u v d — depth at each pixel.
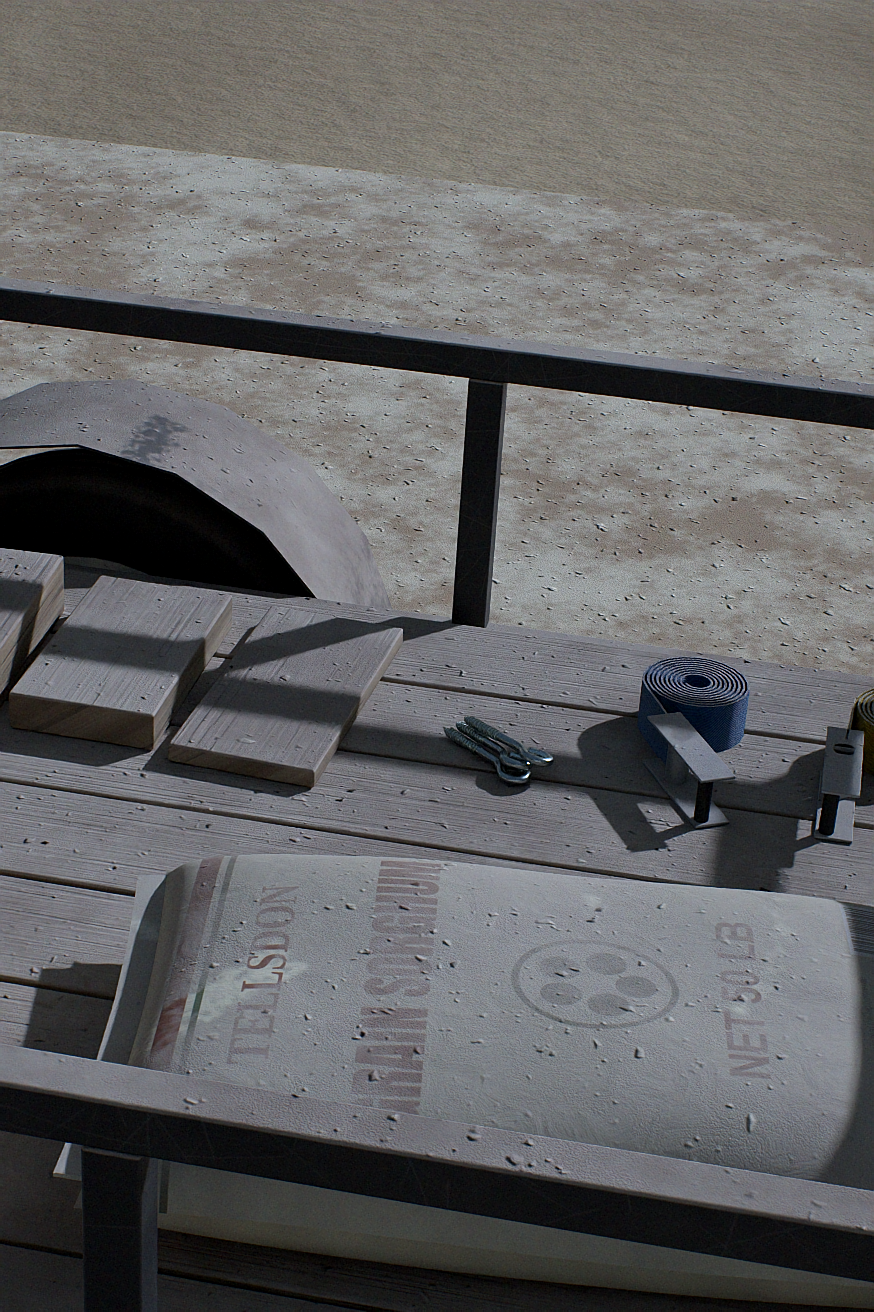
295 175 5.429
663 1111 1.589
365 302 4.704
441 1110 1.588
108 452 2.519
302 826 2.108
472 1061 1.623
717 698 2.251
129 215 5.102
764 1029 1.669
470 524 2.432
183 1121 1.287
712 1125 1.583
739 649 3.486
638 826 2.138
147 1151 1.301
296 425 4.131
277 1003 1.673
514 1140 1.283
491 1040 1.641
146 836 2.073
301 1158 1.283
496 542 3.760
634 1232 1.263
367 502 3.864
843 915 1.827
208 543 2.595
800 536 3.849
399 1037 1.640
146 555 2.619
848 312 4.827
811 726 2.318
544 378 2.346
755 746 2.277
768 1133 1.580
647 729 2.268
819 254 5.149
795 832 2.145
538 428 4.184
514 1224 1.565
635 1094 1.600
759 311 4.798
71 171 5.359
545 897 1.810
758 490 4.002
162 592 2.404
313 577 2.566
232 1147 1.289
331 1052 1.627
